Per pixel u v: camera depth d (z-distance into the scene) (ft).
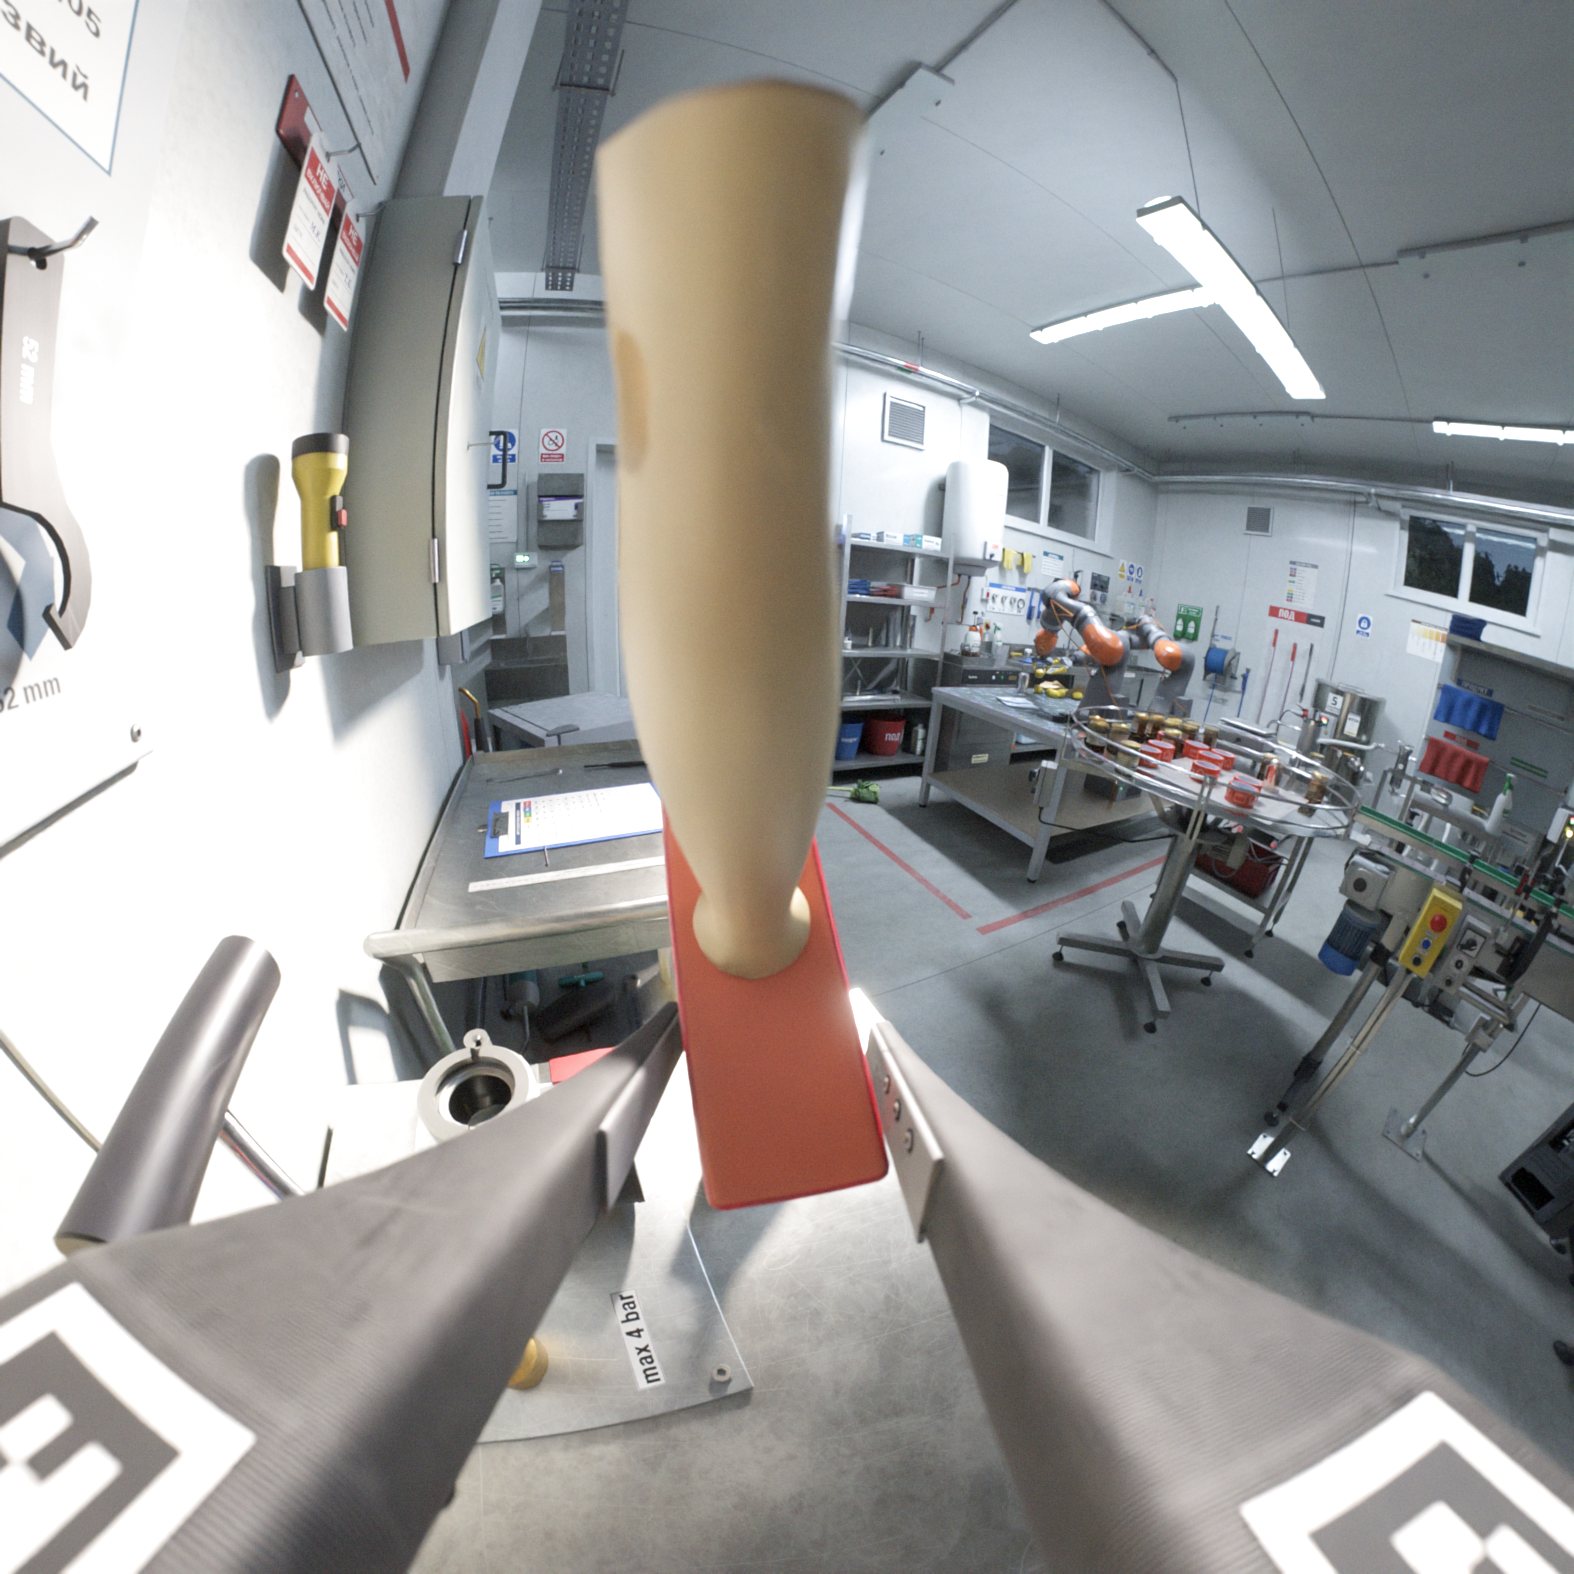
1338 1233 1.998
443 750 3.081
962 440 10.973
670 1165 0.988
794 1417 0.491
